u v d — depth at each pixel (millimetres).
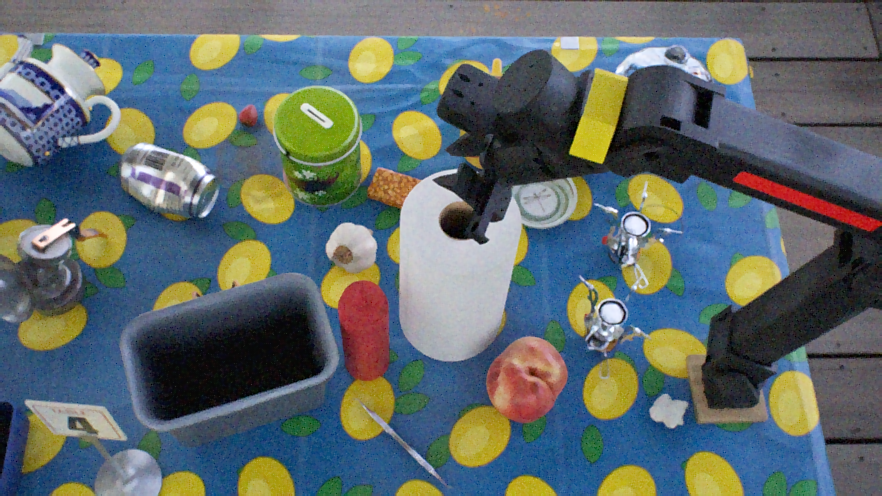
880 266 855
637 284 1297
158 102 1398
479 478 1172
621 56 1468
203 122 1386
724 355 1083
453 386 1223
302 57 1444
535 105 805
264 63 1437
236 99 1406
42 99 1272
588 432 1202
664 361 1249
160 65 1428
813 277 966
